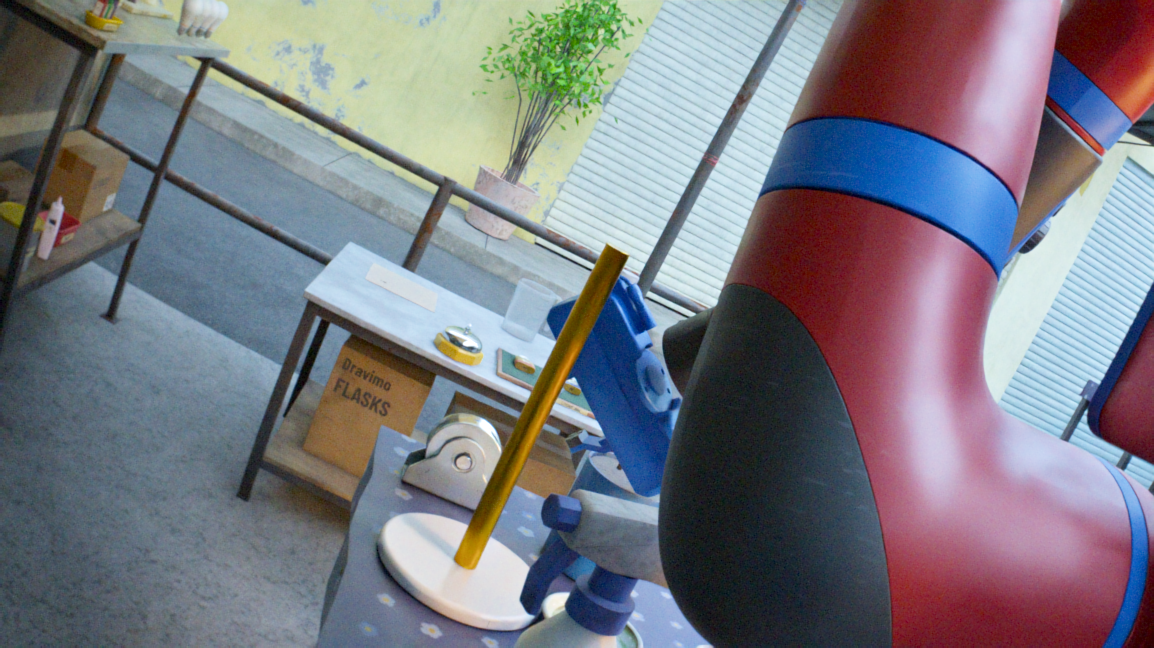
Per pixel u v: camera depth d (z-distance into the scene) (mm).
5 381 1567
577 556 453
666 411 834
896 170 345
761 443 317
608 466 924
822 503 307
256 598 1574
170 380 2137
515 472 750
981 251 355
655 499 904
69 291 2151
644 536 467
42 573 1180
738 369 333
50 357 1796
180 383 2161
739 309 347
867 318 328
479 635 688
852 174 347
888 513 309
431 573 711
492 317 2512
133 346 2154
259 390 2441
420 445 979
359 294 2023
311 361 2390
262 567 1685
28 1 1300
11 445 1405
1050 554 338
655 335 6216
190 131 4708
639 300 831
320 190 5298
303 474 1911
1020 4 376
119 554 1391
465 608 690
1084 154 568
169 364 2211
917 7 370
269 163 5164
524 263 6019
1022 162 376
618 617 468
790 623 308
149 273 2655
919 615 314
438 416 3110
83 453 1580
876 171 345
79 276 2274
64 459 1510
